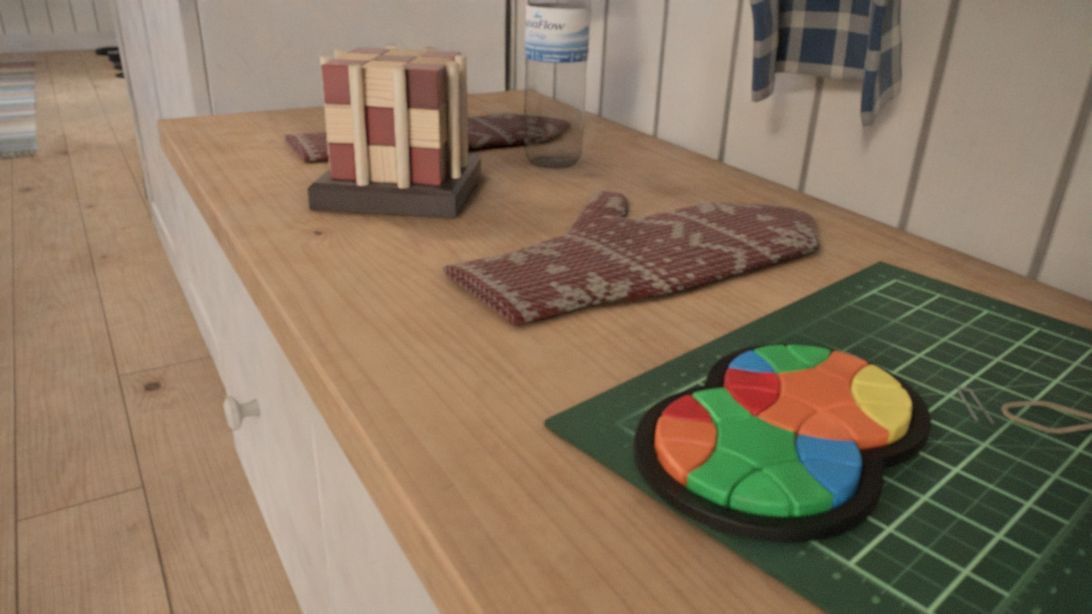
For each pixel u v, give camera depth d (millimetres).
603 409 333
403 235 513
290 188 591
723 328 411
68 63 3539
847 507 274
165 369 1262
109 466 1043
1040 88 474
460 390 350
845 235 538
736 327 412
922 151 547
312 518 582
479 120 762
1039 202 487
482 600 244
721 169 670
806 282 466
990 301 441
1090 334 409
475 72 973
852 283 458
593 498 288
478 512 280
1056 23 459
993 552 264
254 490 859
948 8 512
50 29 3785
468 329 401
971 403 346
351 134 538
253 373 694
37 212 1868
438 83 518
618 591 249
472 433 322
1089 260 469
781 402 324
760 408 320
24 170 2149
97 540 922
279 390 596
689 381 356
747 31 661
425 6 912
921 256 508
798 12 551
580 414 329
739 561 262
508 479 296
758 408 320
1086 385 363
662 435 301
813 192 635
